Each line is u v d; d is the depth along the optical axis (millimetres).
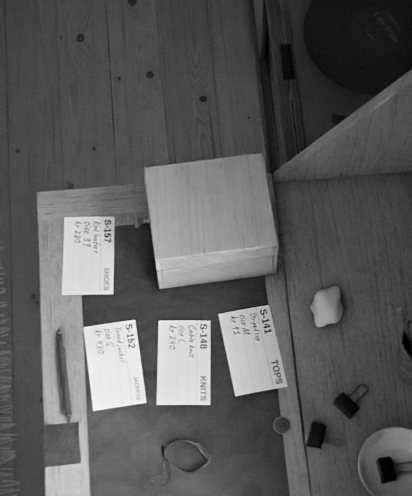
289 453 1738
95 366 1794
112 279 1850
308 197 1900
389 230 1875
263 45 2593
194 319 1821
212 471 1729
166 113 2815
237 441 1746
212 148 2776
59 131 2799
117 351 1802
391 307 1825
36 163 2767
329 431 1750
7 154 2777
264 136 2571
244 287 1841
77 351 1805
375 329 1811
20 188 2742
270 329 1813
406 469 1722
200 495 1716
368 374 1783
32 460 2492
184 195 1785
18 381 2560
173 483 1723
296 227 1880
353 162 1872
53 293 1842
